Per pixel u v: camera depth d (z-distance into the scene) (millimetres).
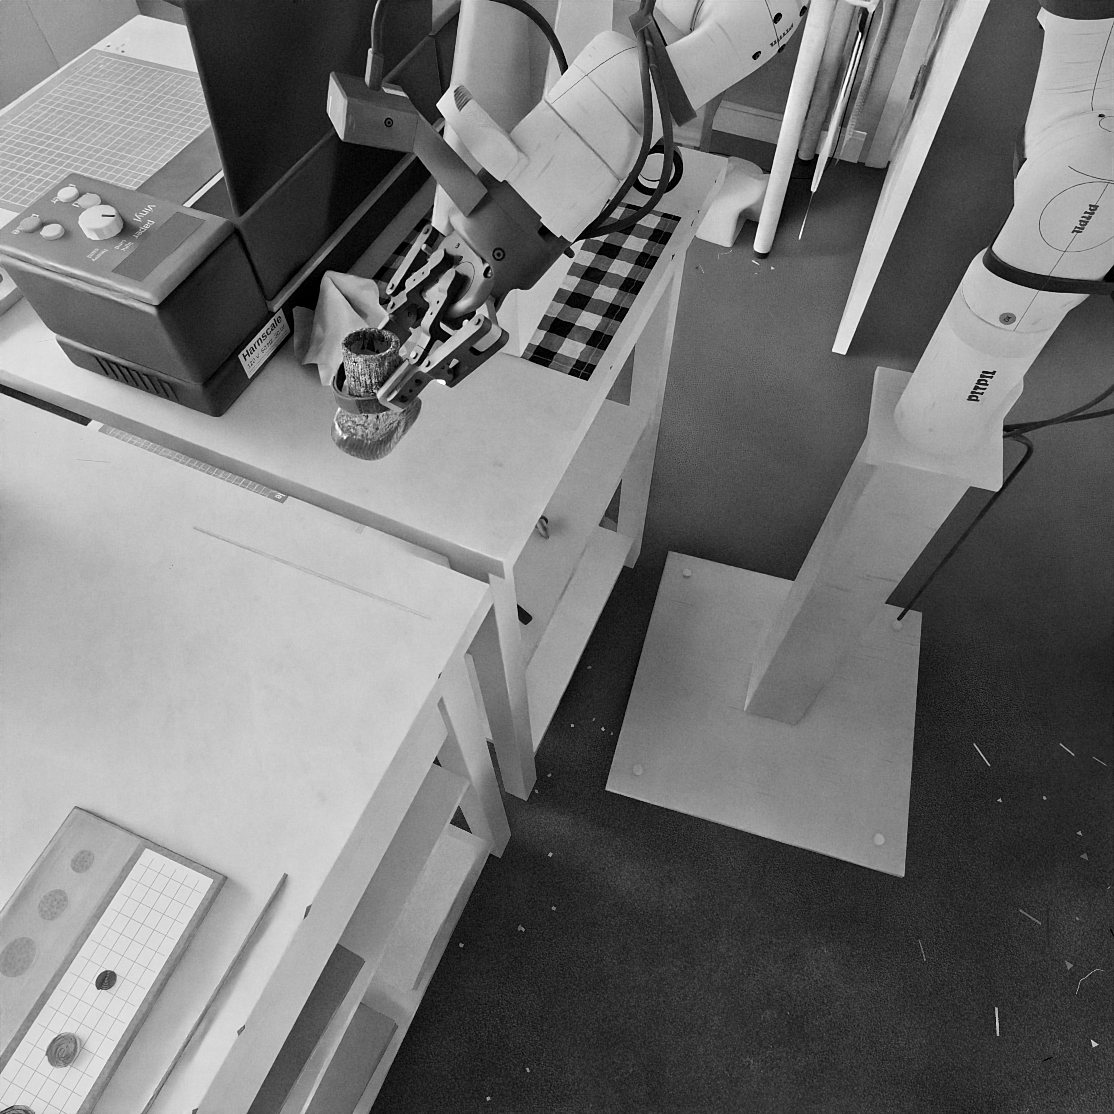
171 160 883
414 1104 1221
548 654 1483
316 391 771
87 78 1068
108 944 510
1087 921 1349
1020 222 623
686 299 2162
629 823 1438
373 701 604
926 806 1451
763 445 1894
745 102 2486
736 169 2218
